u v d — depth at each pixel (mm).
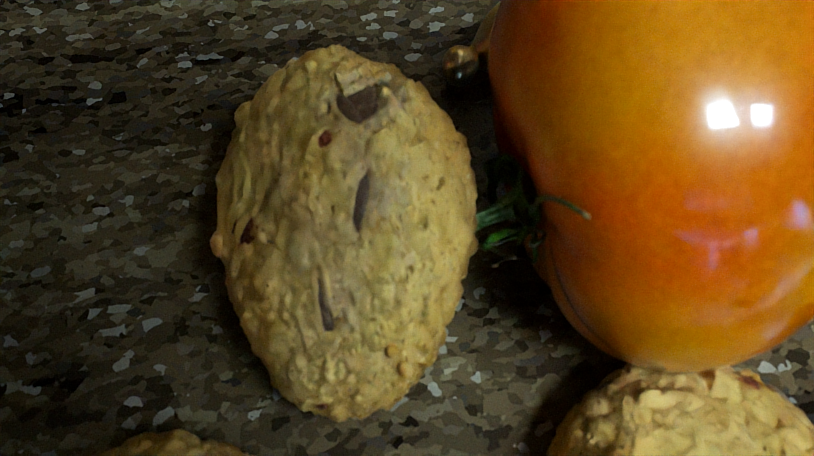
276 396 167
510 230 142
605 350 139
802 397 162
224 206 158
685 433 133
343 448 162
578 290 125
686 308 112
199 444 146
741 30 103
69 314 179
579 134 111
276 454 162
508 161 147
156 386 170
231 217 155
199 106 202
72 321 178
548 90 115
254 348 151
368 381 137
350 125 136
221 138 198
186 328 175
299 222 138
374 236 130
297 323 138
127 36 213
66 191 193
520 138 128
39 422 168
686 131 103
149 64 209
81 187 193
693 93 103
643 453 132
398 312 130
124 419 167
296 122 144
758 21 104
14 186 194
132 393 170
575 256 122
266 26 213
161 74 207
